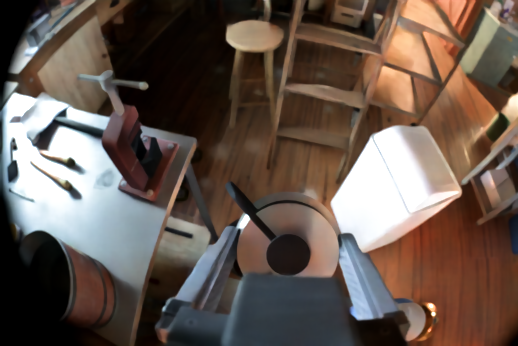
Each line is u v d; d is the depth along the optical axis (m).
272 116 1.692
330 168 1.636
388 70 2.024
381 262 1.317
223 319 0.076
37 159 0.464
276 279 0.073
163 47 2.138
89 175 0.483
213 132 1.664
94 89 1.241
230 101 1.840
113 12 1.178
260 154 1.621
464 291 1.223
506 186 1.449
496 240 1.457
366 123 1.920
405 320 0.085
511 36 2.012
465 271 1.306
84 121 0.564
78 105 1.121
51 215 0.399
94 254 0.388
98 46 1.159
